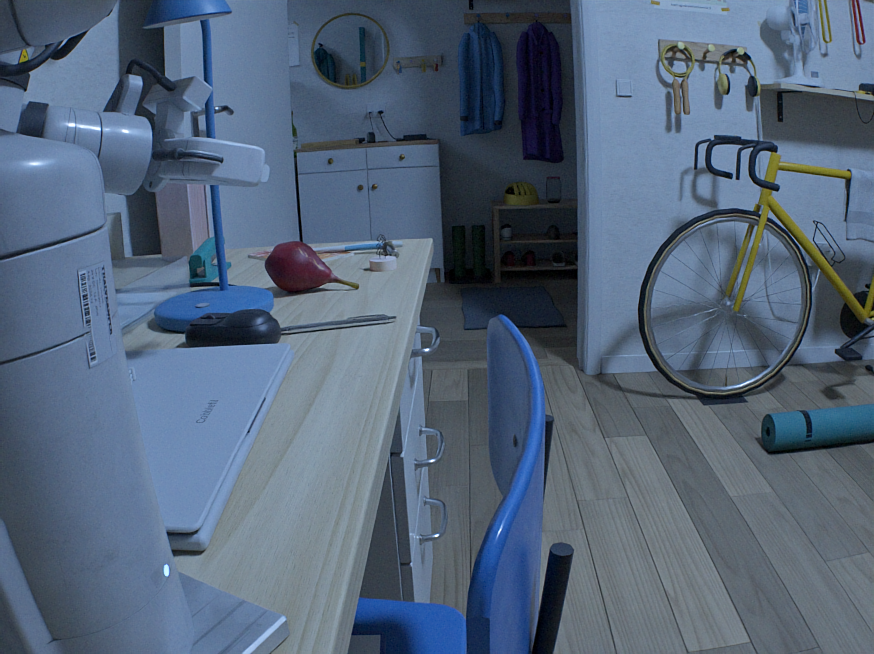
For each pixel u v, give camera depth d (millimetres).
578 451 2002
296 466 432
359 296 857
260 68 1924
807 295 2162
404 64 4047
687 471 1831
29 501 180
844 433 1822
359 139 4088
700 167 2361
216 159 537
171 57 1272
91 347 195
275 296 879
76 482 191
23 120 462
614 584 1383
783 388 2338
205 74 755
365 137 4208
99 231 201
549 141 4086
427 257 1084
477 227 4033
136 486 219
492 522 287
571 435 2109
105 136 517
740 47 2138
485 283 4103
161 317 745
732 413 2172
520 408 505
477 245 4068
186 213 1106
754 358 2561
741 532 1511
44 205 172
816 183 2351
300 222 4146
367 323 730
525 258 4211
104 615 202
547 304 3556
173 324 735
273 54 2080
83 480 193
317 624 284
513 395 541
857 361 2540
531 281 4109
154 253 1575
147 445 424
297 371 604
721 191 2384
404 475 923
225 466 397
